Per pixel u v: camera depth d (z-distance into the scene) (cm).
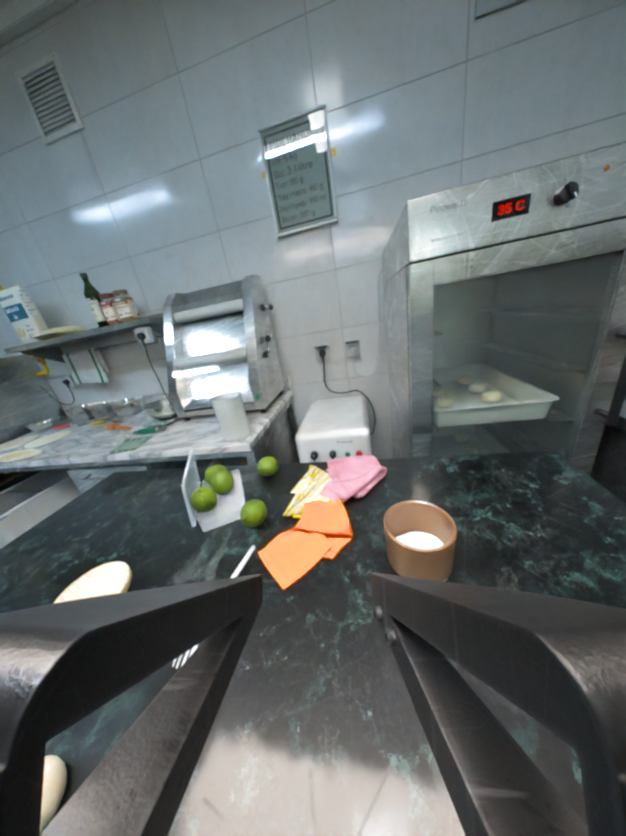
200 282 151.4
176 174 131.5
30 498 146.4
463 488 61.9
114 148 131.4
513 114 104.0
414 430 88.8
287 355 160.6
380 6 98.5
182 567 55.0
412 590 6.1
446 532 45.8
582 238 61.6
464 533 50.6
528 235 63.0
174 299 138.6
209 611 6.0
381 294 138.2
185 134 124.3
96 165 135.8
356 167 118.7
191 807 26.7
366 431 109.7
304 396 170.0
